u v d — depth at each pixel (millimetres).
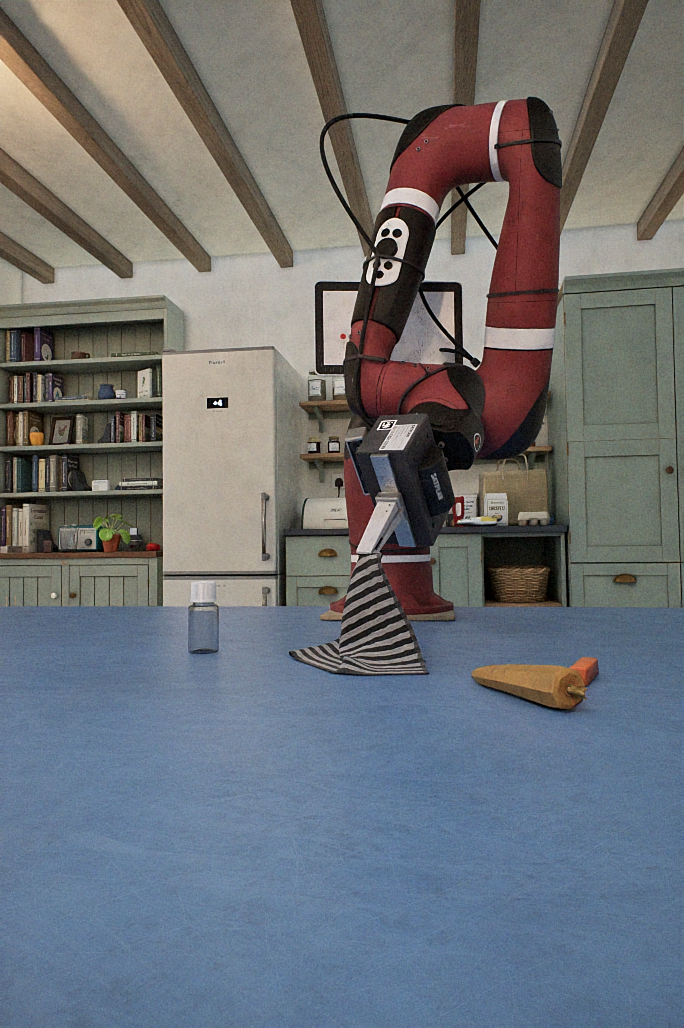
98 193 3484
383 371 947
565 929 227
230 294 4242
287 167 3257
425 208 1008
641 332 3268
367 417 986
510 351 1037
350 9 2304
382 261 986
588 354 3300
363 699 549
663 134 3044
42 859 281
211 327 4253
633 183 3456
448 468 863
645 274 3232
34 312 4121
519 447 1084
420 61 2554
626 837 294
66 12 2309
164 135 2995
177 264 4301
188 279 4287
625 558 3232
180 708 528
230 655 766
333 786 357
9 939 226
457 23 2240
